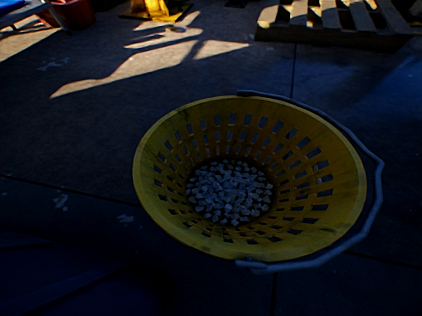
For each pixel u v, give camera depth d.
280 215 0.486
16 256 0.264
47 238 0.573
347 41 1.208
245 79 1.057
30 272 0.224
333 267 0.529
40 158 0.745
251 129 0.542
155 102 0.943
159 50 1.251
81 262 0.299
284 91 0.993
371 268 0.527
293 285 0.504
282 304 0.481
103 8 1.644
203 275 0.518
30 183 0.682
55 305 0.170
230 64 1.149
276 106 0.440
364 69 1.115
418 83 1.034
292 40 1.275
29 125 0.851
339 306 0.479
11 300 0.154
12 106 0.926
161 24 1.496
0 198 0.648
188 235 0.266
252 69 1.116
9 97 0.967
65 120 0.869
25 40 1.337
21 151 0.766
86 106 0.926
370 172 0.707
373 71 1.103
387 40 1.154
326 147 0.404
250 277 0.515
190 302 0.484
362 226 0.275
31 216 0.612
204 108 0.451
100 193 0.659
